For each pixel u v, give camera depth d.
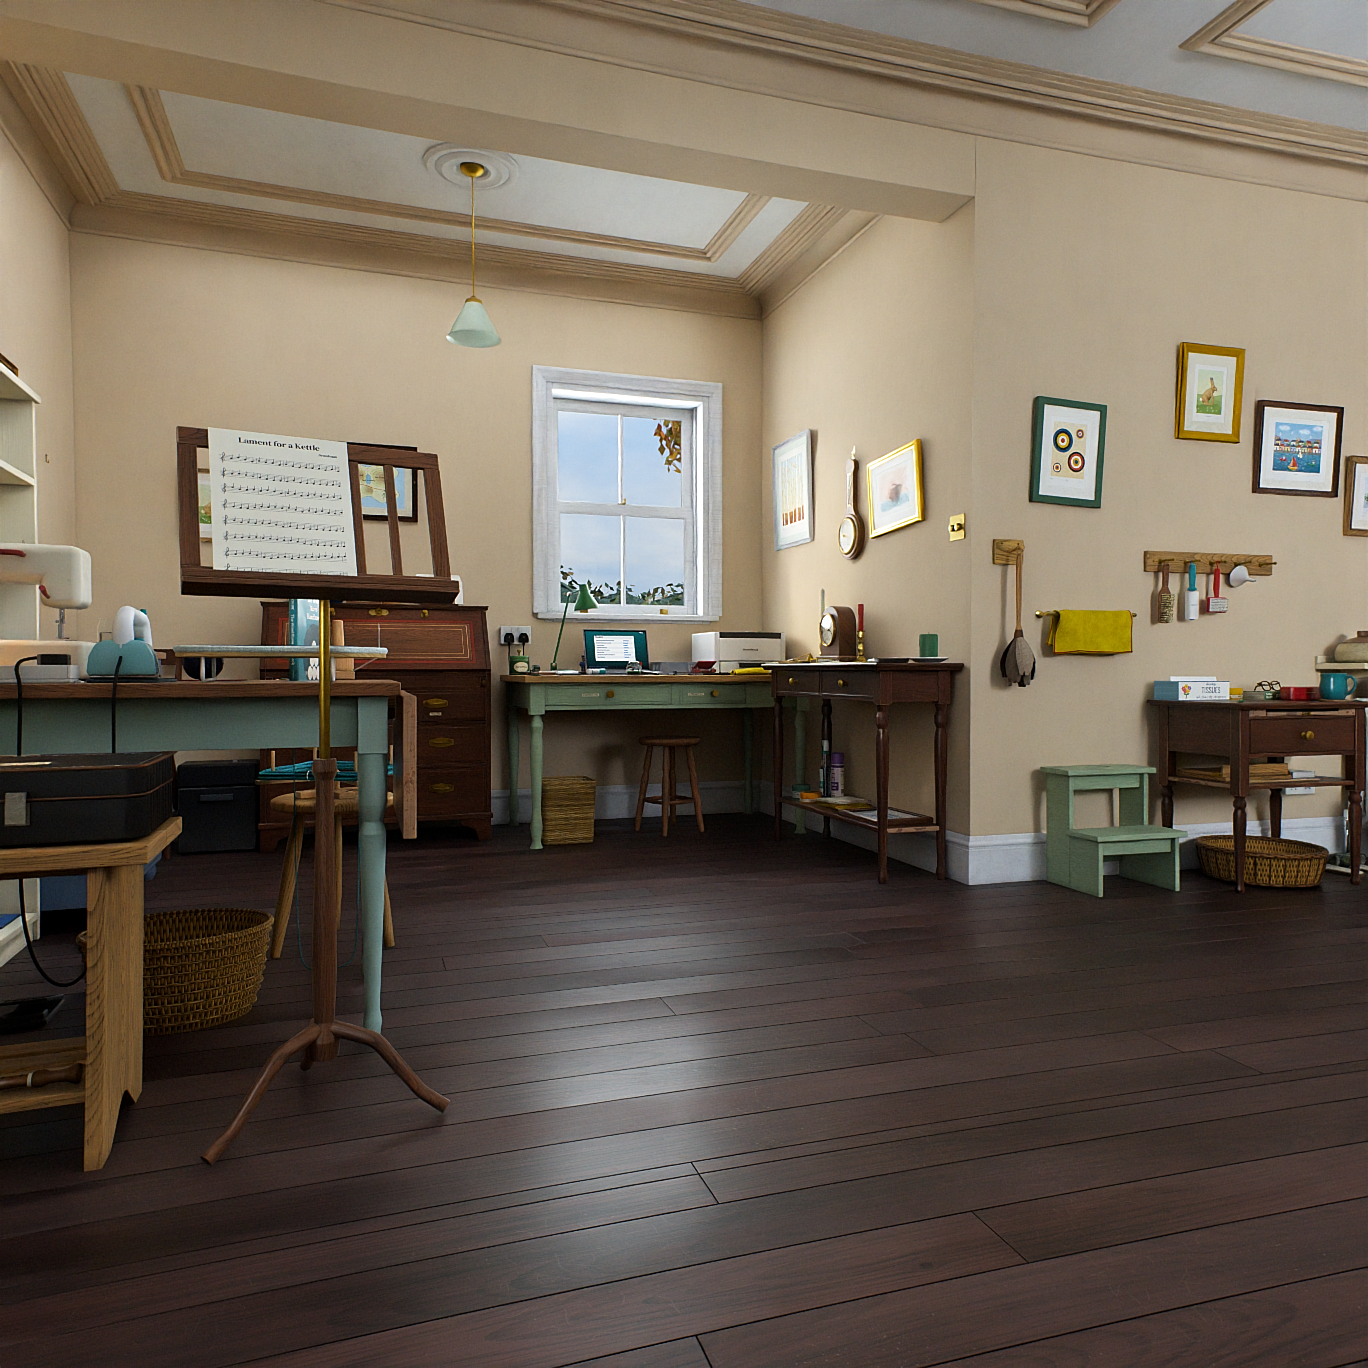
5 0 2.683
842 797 4.281
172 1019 2.162
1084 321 3.769
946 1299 1.256
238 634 4.660
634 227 4.575
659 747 5.311
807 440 4.874
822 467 4.774
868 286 4.349
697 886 3.582
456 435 4.960
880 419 4.249
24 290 3.830
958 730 3.708
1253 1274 1.320
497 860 4.076
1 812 1.563
